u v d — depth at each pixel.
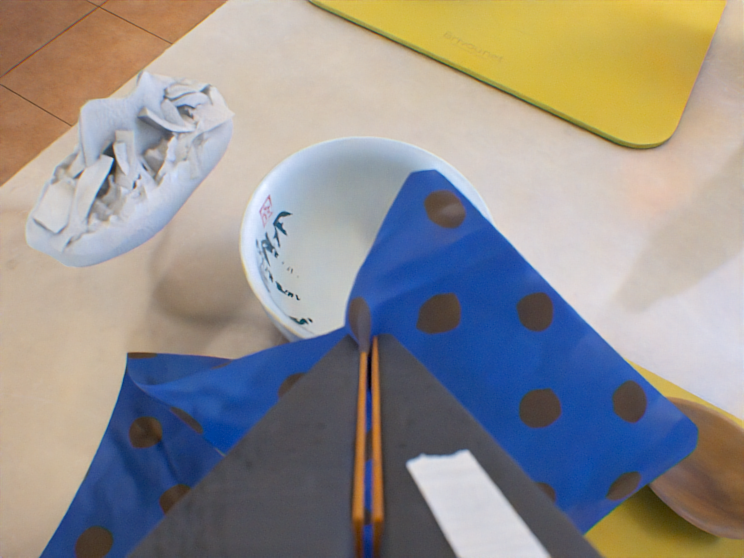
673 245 0.277
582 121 0.307
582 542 0.073
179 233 0.259
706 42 0.349
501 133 0.304
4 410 0.216
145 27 1.702
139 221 0.189
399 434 0.099
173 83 0.216
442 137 0.299
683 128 0.317
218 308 0.243
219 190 0.272
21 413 0.216
